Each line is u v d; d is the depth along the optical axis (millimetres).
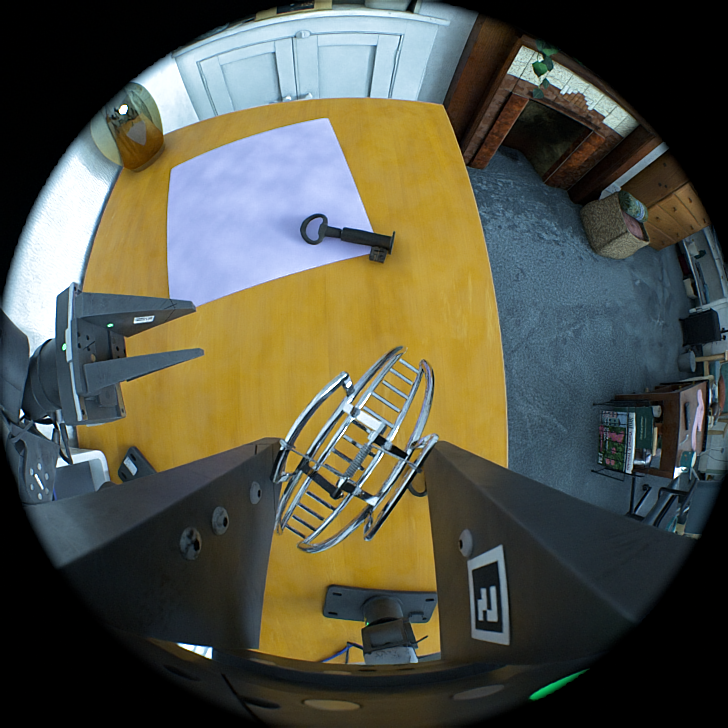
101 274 397
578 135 879
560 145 1047
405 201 452
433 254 447
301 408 412
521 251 1271
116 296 153
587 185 1158
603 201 1121
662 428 972
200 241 418
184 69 426
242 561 57
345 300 429
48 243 255
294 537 394
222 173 431
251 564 61
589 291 1296
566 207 1340
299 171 442
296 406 412
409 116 476
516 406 1202
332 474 408
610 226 1126
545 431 1205
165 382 397
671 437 808
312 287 427
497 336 445
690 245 1209
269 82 687
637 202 931
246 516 63
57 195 222
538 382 1220
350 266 434
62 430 139
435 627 394
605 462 1113
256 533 68
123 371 152
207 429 397
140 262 407
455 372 434
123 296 158
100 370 137
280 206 433
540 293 1260
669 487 837
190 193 423
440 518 75
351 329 427
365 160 455
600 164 974
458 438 426
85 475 332
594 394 1247
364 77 730
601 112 582
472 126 905
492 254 1254
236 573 52
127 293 400
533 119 1034
